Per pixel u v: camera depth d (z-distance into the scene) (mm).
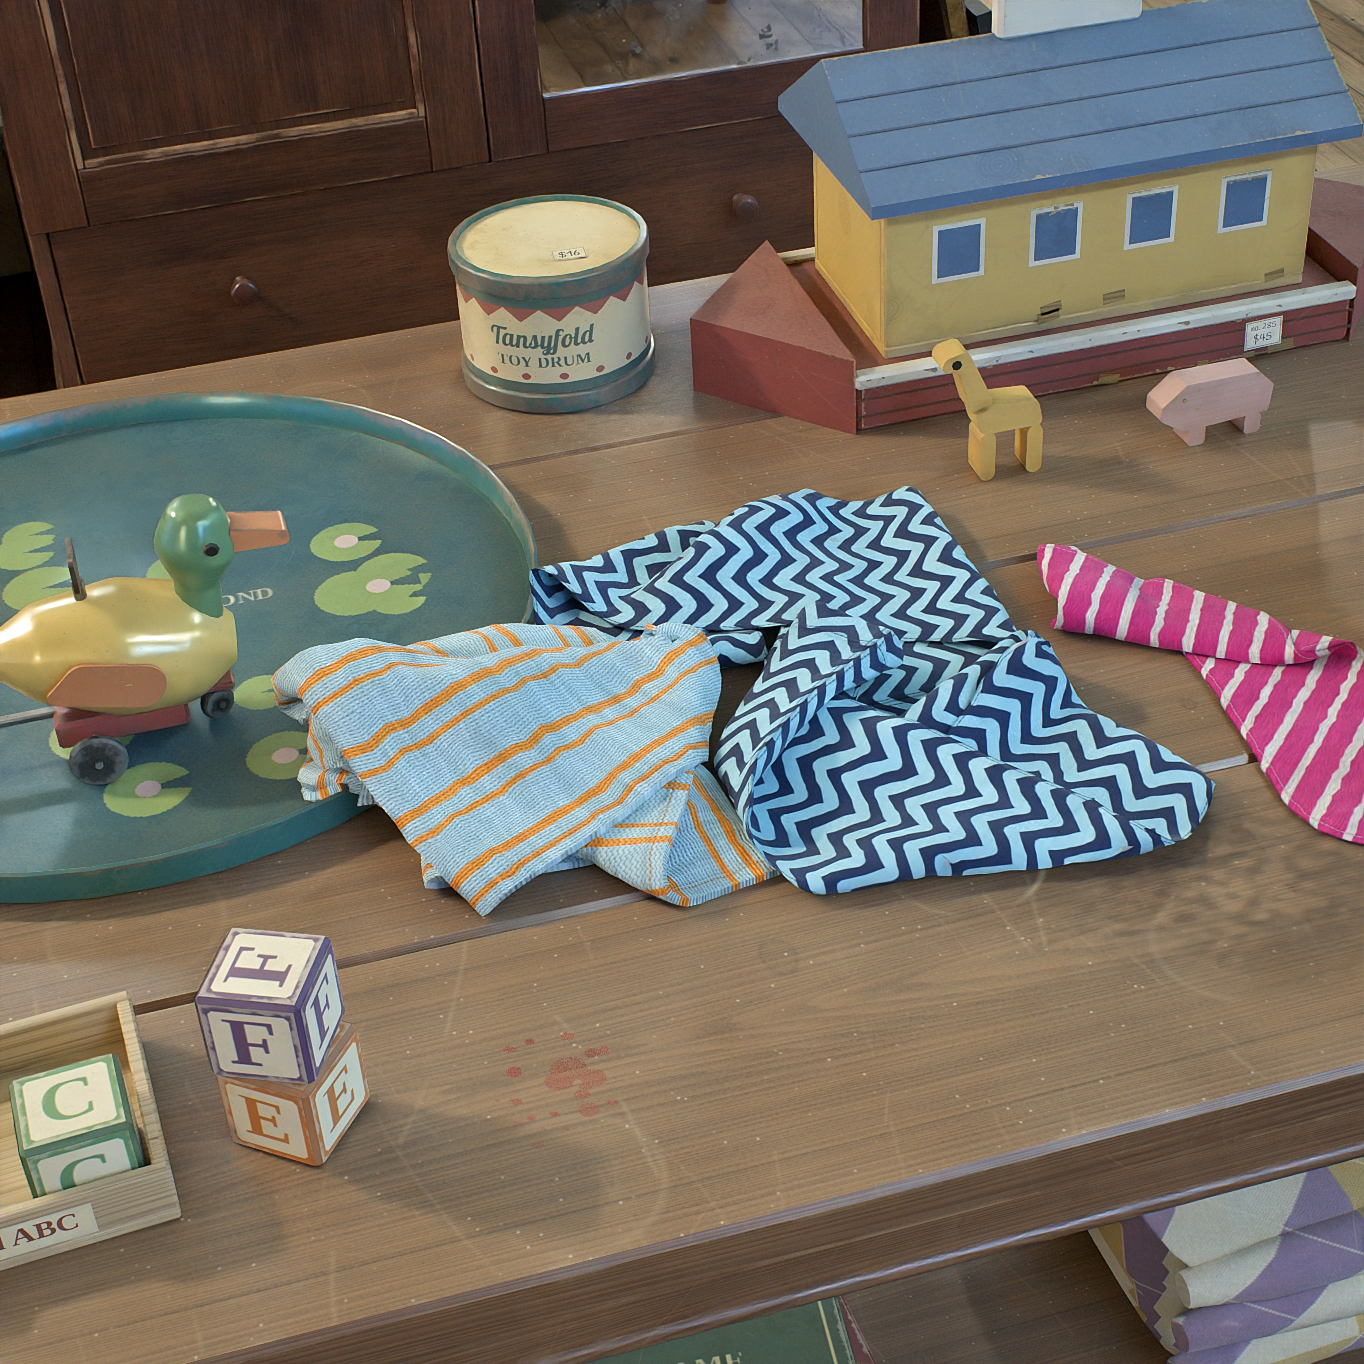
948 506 1267
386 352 1449
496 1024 957
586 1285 857
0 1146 907
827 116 1297
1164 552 1220
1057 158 1278
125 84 2565
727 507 1278
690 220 2874
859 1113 906
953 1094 912
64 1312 846
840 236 1370
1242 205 1342
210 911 1024
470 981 979
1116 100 1298
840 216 1362
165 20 2537
